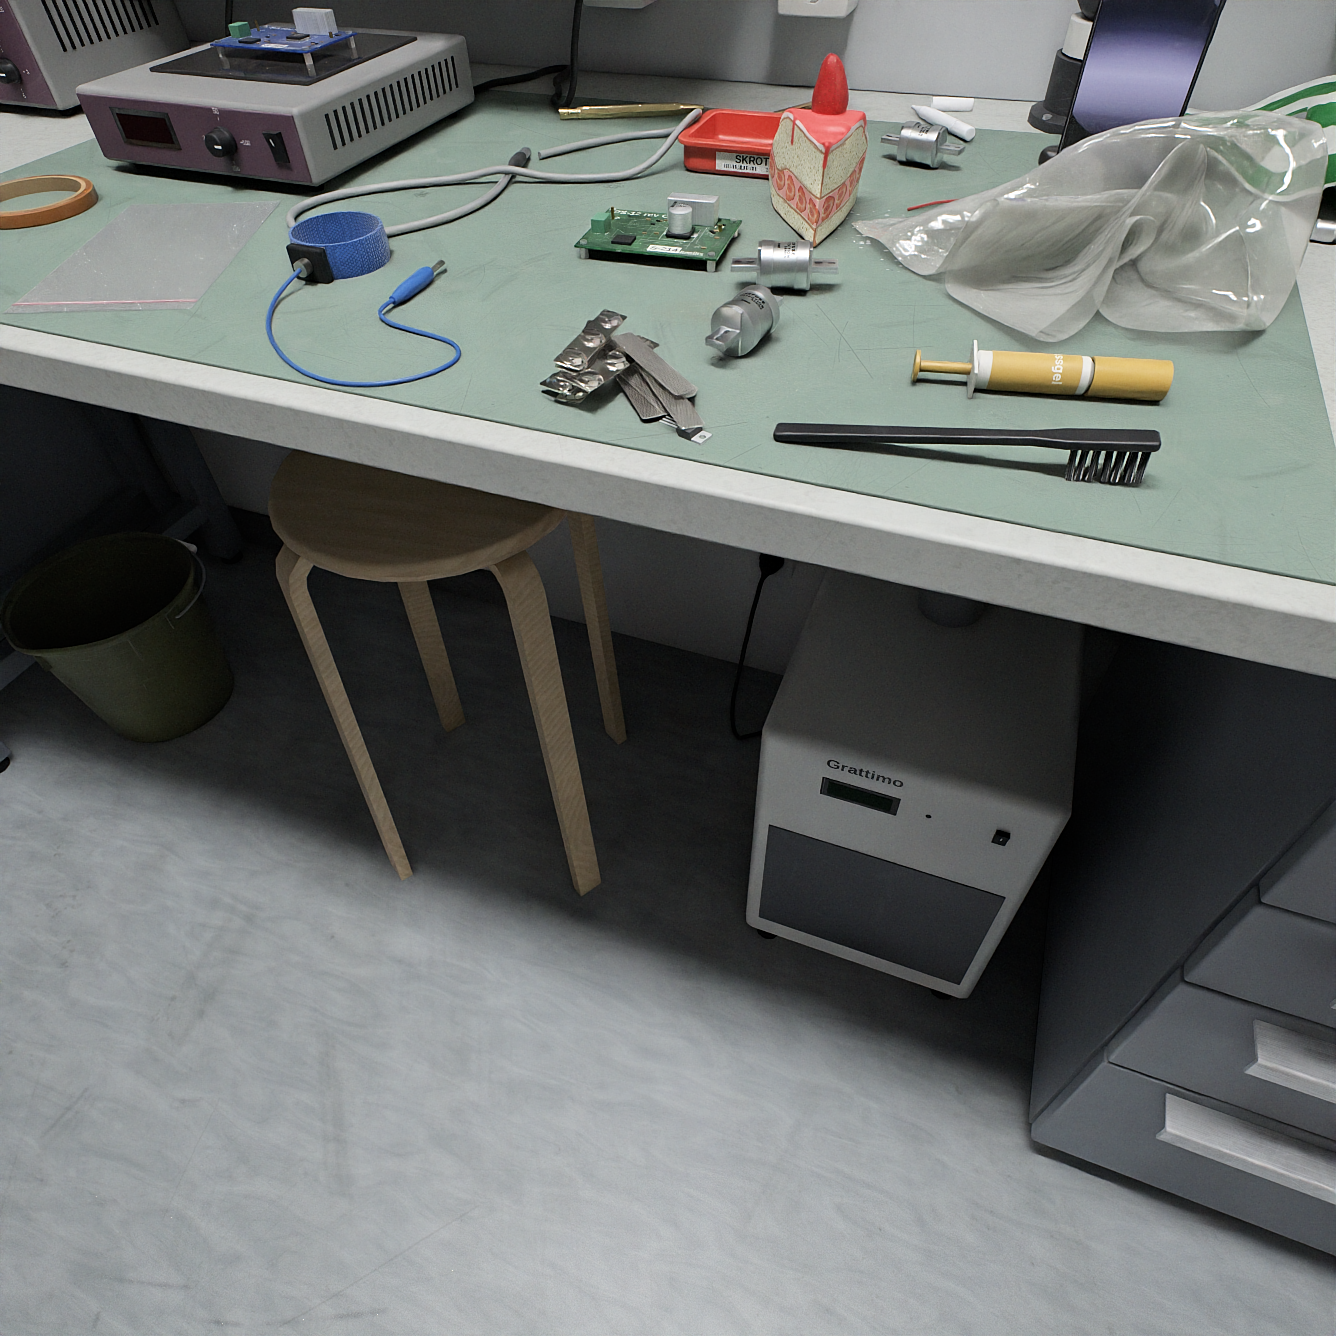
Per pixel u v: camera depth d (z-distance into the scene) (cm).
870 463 41.8
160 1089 109.2
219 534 174.0
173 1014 115.7
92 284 58.6
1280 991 63.6
